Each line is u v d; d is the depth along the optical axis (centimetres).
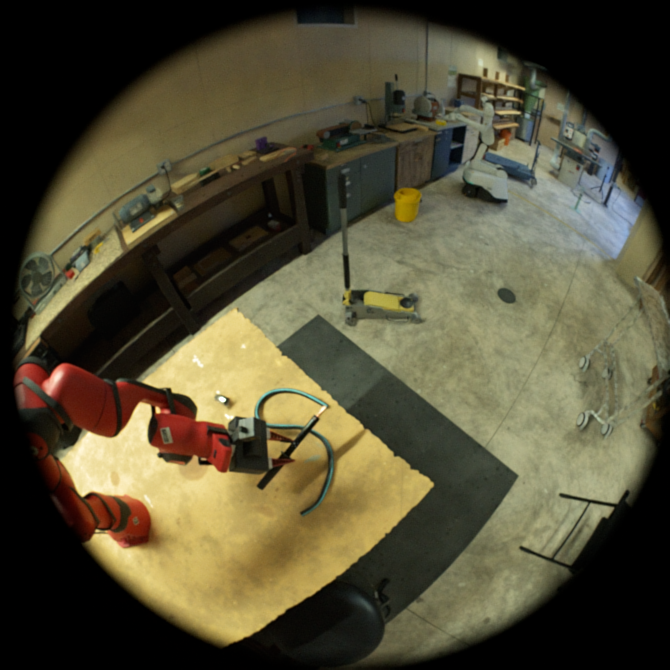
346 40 179.3
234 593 55.7
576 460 148.7
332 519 70.4
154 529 65.0
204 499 72.8
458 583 116.6
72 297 121.2
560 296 233.7
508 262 260.0
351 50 192.4
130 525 57.5
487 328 216.2
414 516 144.4
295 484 76.4
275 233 247.4
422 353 206.6
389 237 282.1
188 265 230.8
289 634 58.3
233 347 103.6
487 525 136.0
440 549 130.8
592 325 212.7
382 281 247.5
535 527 128.7
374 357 206.7
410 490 74.0
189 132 164.0
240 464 59.8
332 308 233.0
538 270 254.0
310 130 241.7
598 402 170.3
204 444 56.1
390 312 217.2
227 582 57.7
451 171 380.7
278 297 242.4
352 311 217.6
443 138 303.1
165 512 69.0
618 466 136.6
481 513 140.4
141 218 142.8
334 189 243.8
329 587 70.8
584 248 280.9
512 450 161.3
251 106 183.8
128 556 57.1
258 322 228.6
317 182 240.7
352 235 285.7
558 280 246.1
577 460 148.5
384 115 287.7
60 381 32.0
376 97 259.9
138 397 50.8
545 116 497.5
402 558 130.0
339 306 233.8
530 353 201.1
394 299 221.6
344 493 74.6
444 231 287.5
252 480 77.0
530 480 147.8
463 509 143.5
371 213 308.4
